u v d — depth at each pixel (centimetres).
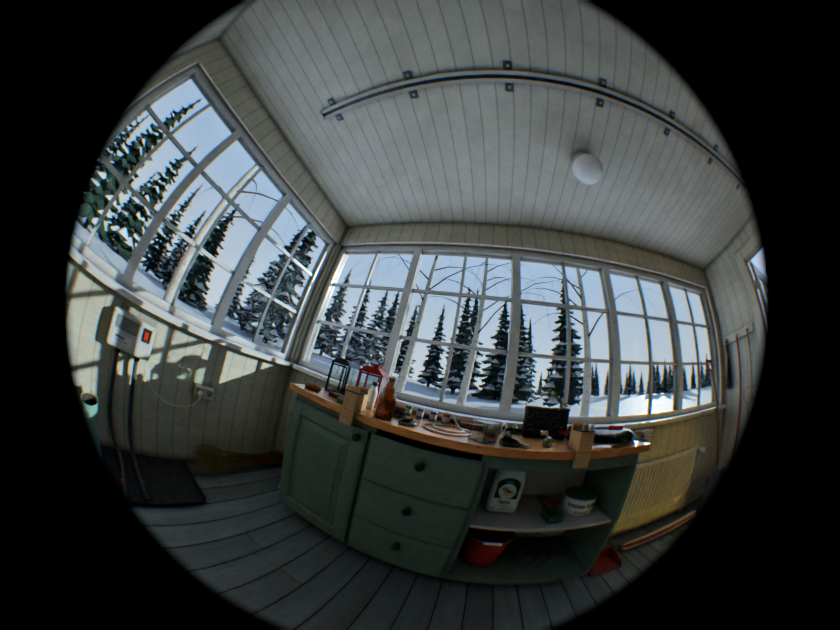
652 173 52.0
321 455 69.0
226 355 89.8
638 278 102.4
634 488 41.5
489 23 25.7
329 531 50.9
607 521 27.1
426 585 32.0
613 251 112.3
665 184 50.2
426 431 67.9
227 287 93.3
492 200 129.3
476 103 69.6
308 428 75.6
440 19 28.3
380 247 173.8
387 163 119.1
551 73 39.6
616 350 90.7
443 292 142.8
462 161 107.0
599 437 48.2
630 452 36.0
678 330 72.5
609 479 43.8
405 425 70.2
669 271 87.2
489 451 55.4
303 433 75.0
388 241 169.5
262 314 122.3
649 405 68.1
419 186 133.8
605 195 87.0
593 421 79.8
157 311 44.7
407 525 49.4
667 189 51.5
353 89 69.2
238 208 89.5
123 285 27.2
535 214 127.5
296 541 42.1
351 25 30.8
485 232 148.3
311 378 134.7
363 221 182.1
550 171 92.3
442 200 141.6
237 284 98.3
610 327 99.6
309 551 39.1
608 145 57.9
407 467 60.8
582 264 120.7
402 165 119.0
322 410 79.8
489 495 60.3
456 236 153.4
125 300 28.1
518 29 24.2
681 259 82.0
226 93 41.1
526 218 134.0
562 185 97.3
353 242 181.5
